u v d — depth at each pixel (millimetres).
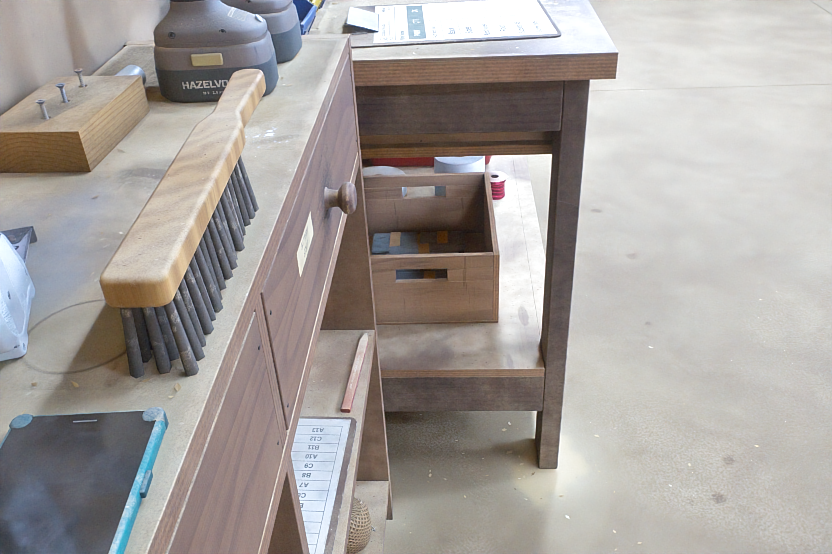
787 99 3152
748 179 2577
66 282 514
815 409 1667
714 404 1693
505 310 1568
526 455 1592
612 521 1445
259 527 512
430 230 1821
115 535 326
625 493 1499
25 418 388
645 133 2929
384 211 1796
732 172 2625
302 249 663
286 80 835
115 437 374
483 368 1420
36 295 502
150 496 356
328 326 1216
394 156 1284
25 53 760
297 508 635
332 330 1218
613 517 1452
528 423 1669
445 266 1463
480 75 1080
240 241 535
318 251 741
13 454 368
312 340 704
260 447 518
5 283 438
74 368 437
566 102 1128
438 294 1500
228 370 449
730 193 2501
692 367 1799
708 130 2928
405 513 1482
